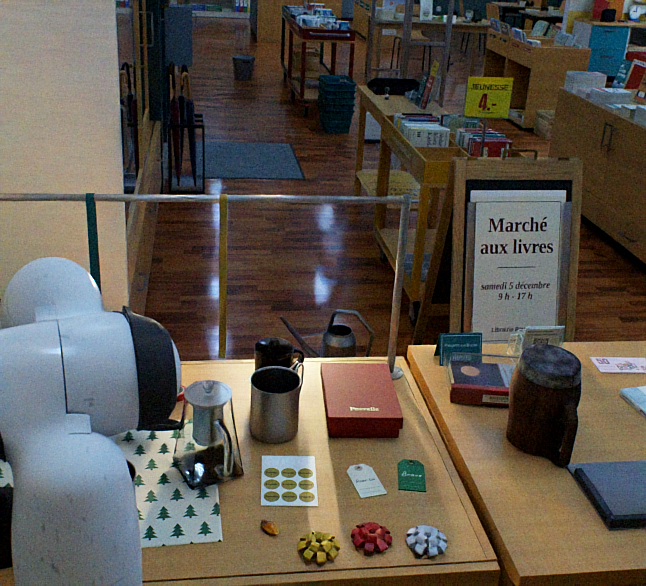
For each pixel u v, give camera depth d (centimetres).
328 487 144.0
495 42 897.6
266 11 1288.7
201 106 850.1
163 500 138.4
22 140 263.3
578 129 563.0
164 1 698.4
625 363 186.9
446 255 355.8
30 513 65.0
